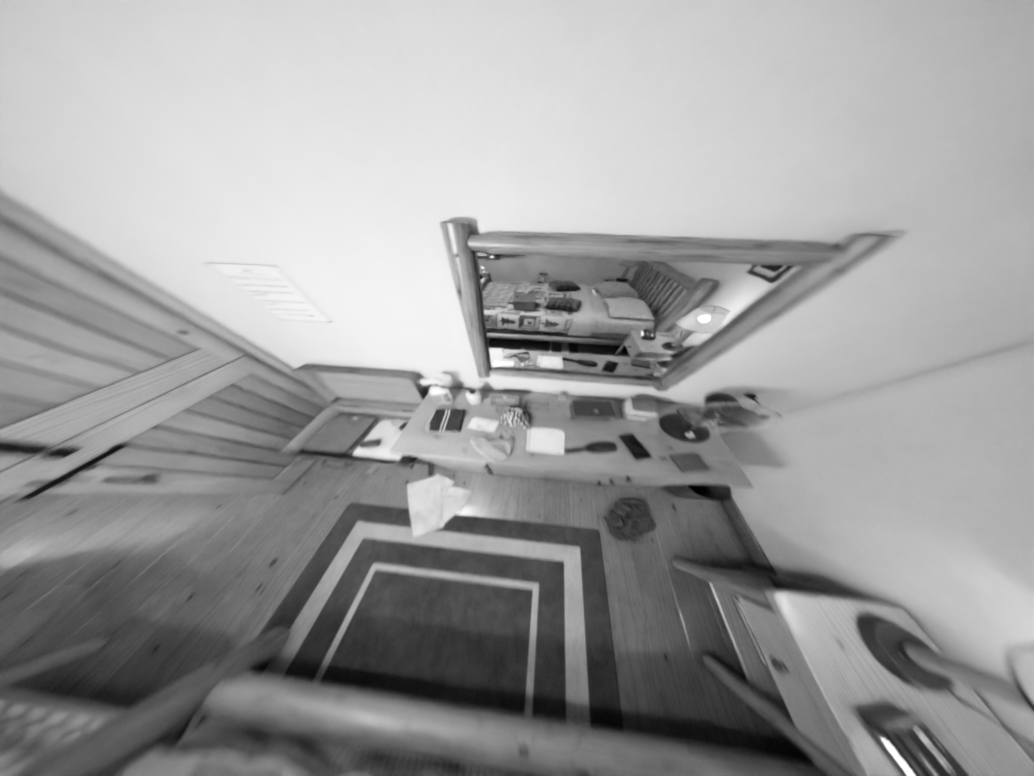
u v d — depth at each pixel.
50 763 0.488
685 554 1.242
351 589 1.104
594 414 1.023
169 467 0.947
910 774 0.507
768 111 0.322
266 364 1.202
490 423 1.047
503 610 1.058
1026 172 0.351
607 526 1.342
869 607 0.736
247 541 1.250
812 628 0.697
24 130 0.420
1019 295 0.522
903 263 0.484
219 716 0.685
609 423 1.063
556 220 0.472
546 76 0.313
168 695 0.655
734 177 0.387
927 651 0.623
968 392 0.712
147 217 0.549
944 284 0.516
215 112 0.375
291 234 0.554
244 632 0.992
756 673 0.843
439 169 0.415
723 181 0.393
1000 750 0.546
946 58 0.274
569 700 0.871
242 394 1.135
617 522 1.289
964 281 0.506
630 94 0.320
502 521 1.348
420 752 0.648
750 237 0.467
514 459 0.908
